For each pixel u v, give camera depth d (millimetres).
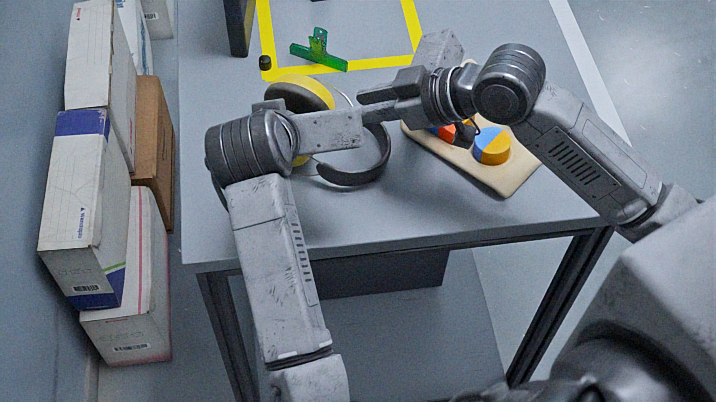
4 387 1232
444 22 1200
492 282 1956
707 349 376
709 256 403
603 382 405
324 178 1002
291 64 1141
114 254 1572
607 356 420
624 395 397
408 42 1173
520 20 1207
